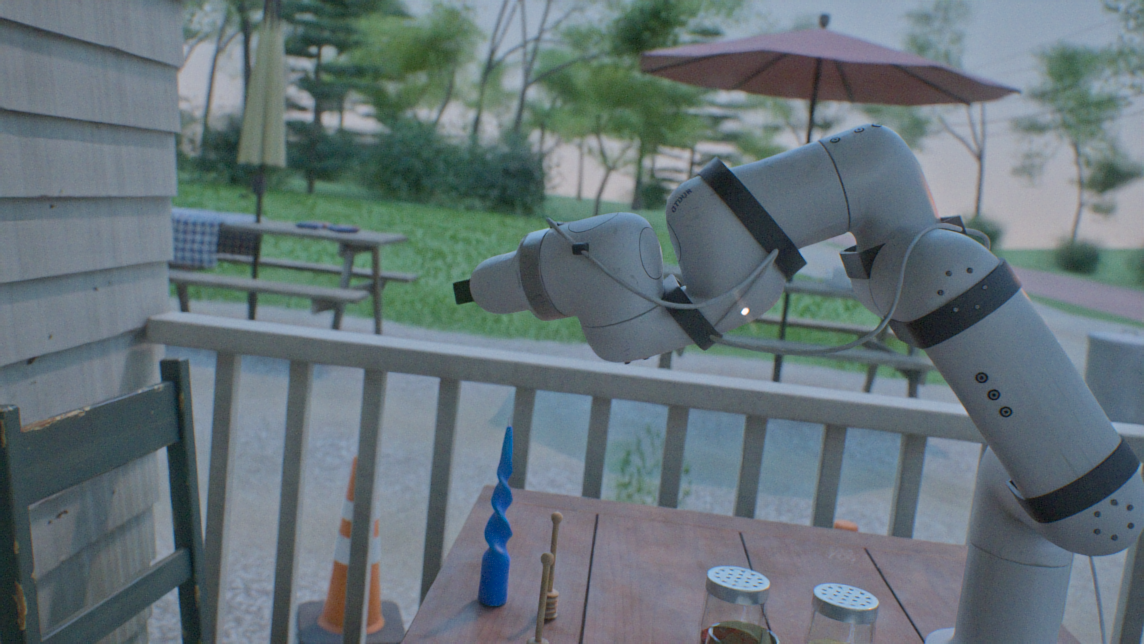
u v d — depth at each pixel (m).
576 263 0.819
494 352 1.729
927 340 0.727
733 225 0.803
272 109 6.414
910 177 0.803
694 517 1.440
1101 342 6.822
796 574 1.257
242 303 8.129
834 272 6.190
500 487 1.063
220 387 1.748
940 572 1.319
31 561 1.087
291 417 1.744
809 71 6.795
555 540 1.045
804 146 0.826
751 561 1.286
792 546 1.360
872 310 0.833
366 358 1.692
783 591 1.197
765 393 1.644
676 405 1.659
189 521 1.410
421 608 1.045
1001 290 0.711
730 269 0.811
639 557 1.258
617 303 0.818
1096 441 0.722
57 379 1.491
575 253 0.811
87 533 1.619
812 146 0.819
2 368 1.362
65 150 1.444
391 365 1.690
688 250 0.822
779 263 0.817
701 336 0.823
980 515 0.864
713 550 1.311
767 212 0.798
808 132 6.231
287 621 1.789
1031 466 0.728
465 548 1.227
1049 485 0.729
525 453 1.718
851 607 0.928
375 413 1.731
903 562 1.343
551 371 1.669
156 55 1.663
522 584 1.136
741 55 6.553
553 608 1.052
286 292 5.795
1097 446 0.722
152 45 1.649
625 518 1.402
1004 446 0.732
